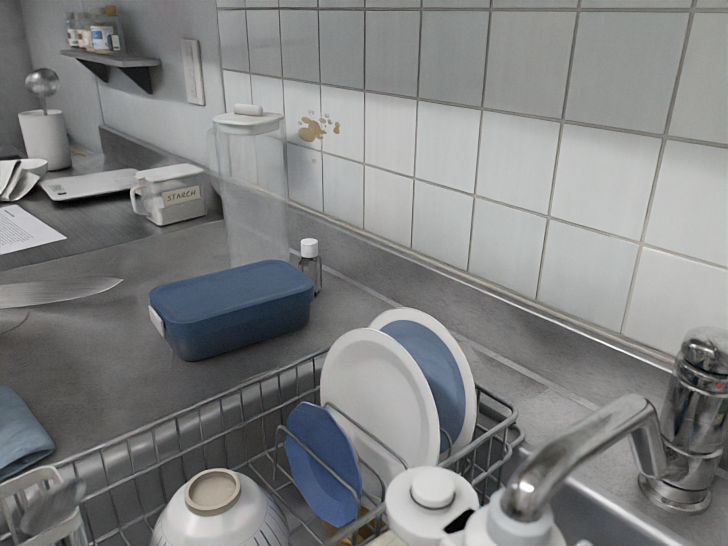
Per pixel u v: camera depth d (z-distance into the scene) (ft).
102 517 1.825
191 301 2.331
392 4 2.295
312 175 3.038
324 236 3.015
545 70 1.870
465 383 1.689
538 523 0.950
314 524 2.309
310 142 2.973
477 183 2.209
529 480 0.956
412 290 2.591
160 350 2.352
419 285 2.546
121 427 1.920
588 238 1.913
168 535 1.513
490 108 2.075
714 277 1.643
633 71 1.662
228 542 1.486
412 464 1.665
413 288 2.582
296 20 2.790
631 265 1.824
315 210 3.114
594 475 1.727
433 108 2.276
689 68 1.551
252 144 3.427
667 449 1.497
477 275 2.335
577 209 1.916
